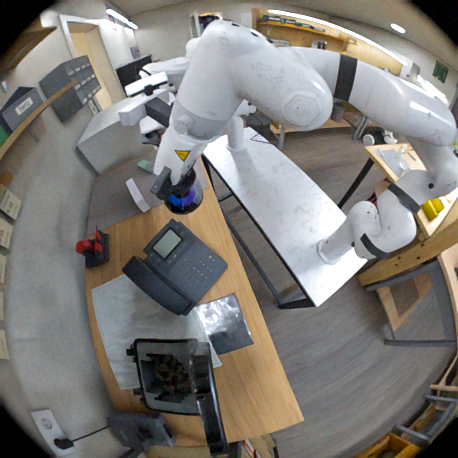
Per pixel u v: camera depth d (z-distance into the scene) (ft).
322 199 2.591
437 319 2.922
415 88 0.260
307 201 2.588
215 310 1.541
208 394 0.573
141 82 0.773
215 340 1.415
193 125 0.565
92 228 2.045
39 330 0.759
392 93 0.334
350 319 3.763
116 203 2.200
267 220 2.481
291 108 0.430
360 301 3.939
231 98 0.472
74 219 1.907
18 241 0.826
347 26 6.777
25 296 0.752
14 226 0.790
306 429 2.363
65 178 1.787
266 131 6.150
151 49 9.257
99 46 2.449
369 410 2.187
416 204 0.834
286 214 2.506
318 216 2.460
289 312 4.063
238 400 1.124
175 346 1.203
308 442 2.064
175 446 0.833
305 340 3.690
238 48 0.293
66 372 0.794
